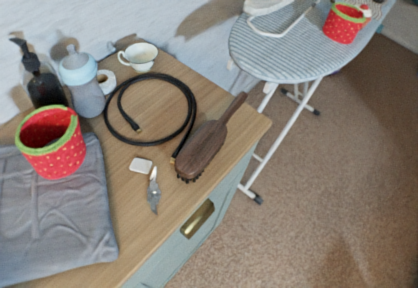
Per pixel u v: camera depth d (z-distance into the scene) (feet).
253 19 2.249
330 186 4.702
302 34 2.208
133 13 2.051
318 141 5.248
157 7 2.221
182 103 1.868
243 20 2.219
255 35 2.104
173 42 2.739
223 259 3.847
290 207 4.409
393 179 4.923
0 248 1.119
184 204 1.470
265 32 2.096
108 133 1.673
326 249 4.045
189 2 2.513
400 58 7.561
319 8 2.568
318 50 2.099
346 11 2.220
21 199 1.274
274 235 4.118
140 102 1.839
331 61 2.036
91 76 1.442
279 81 1.867
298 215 4.340
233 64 2.007
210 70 3.834
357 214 4.432
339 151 5.166
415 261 4.007
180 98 1.892
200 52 3.303
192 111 1.837
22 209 1.242
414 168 5.139
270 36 2.113
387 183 4.856
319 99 5.931
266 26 2.206
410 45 7.879
